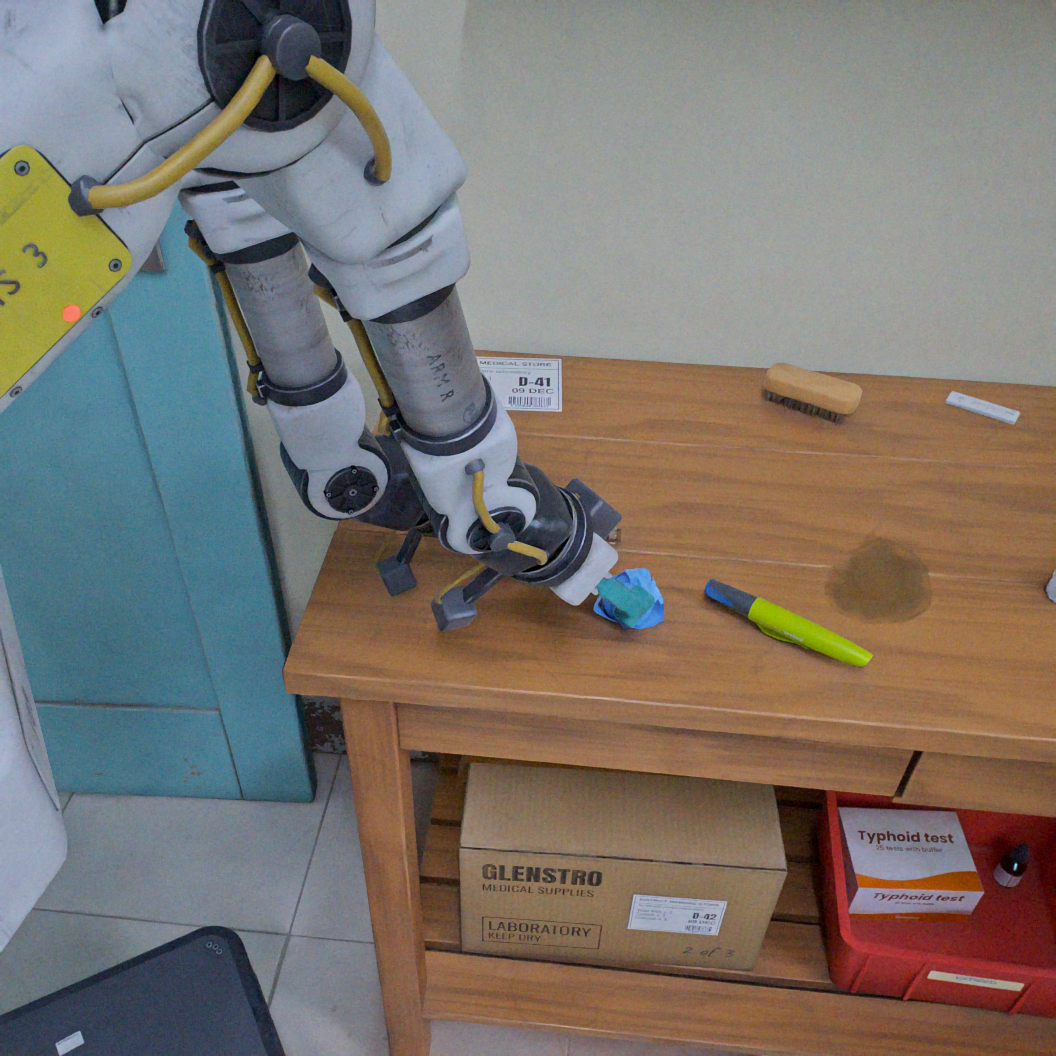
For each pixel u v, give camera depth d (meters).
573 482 0.667
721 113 0.937
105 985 1.106
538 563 0.611
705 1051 1.308
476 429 0.505
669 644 0.774
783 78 0.912
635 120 0.948
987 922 1.275
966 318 1.046
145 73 0.270
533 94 0.942
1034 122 0.914
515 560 0.612
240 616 1.298
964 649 0.777
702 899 1.123
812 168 0.962
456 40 0.918
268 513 1.320
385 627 0.781
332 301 0.440
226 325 1.047
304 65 0.285
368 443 0.664
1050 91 0.895
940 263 1.010
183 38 0.269
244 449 1.125
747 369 1.088
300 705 1.451
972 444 0.987
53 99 0.260
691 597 0.814
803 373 1.017
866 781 0.825
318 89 0.303
